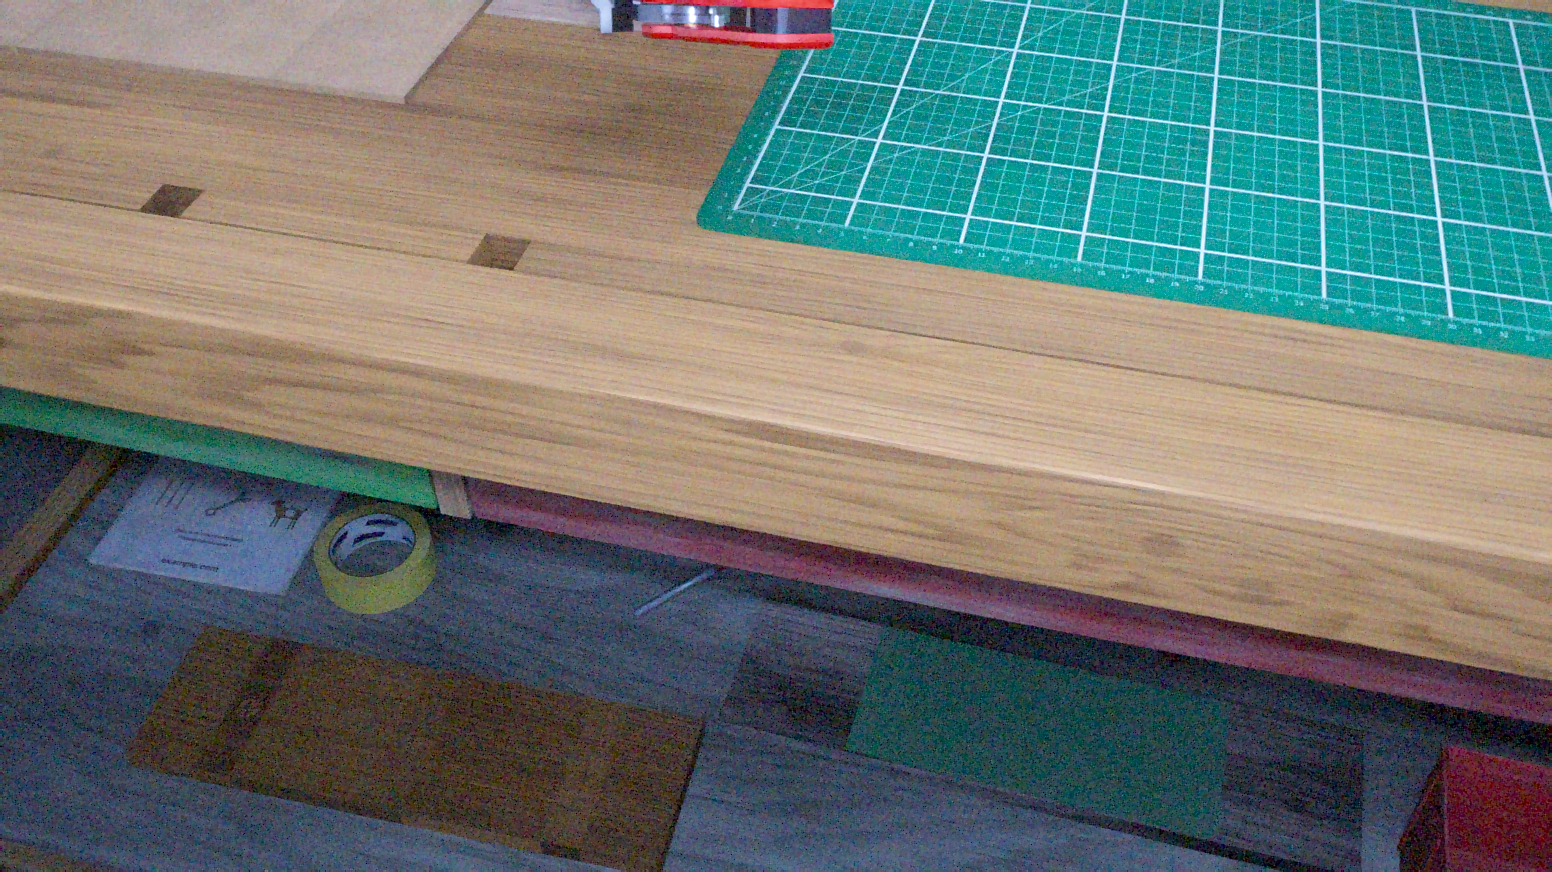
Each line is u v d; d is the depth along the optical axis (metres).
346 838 1.167
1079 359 0.574
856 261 0.620
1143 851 1.153
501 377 0.571
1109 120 0.695
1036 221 0.636
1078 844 1.158
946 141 0.683
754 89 0.722
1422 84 0.719
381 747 1.207
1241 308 0.592
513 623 1.326
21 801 1.192
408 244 0.631
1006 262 0.615
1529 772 1.065
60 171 0.676
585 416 0.573
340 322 0.593
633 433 0.572
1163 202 0.646
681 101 0.714
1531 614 0.515
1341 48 0.745
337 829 1.173
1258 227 0.632
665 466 0.580
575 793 1.174
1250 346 0.578
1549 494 0.518
